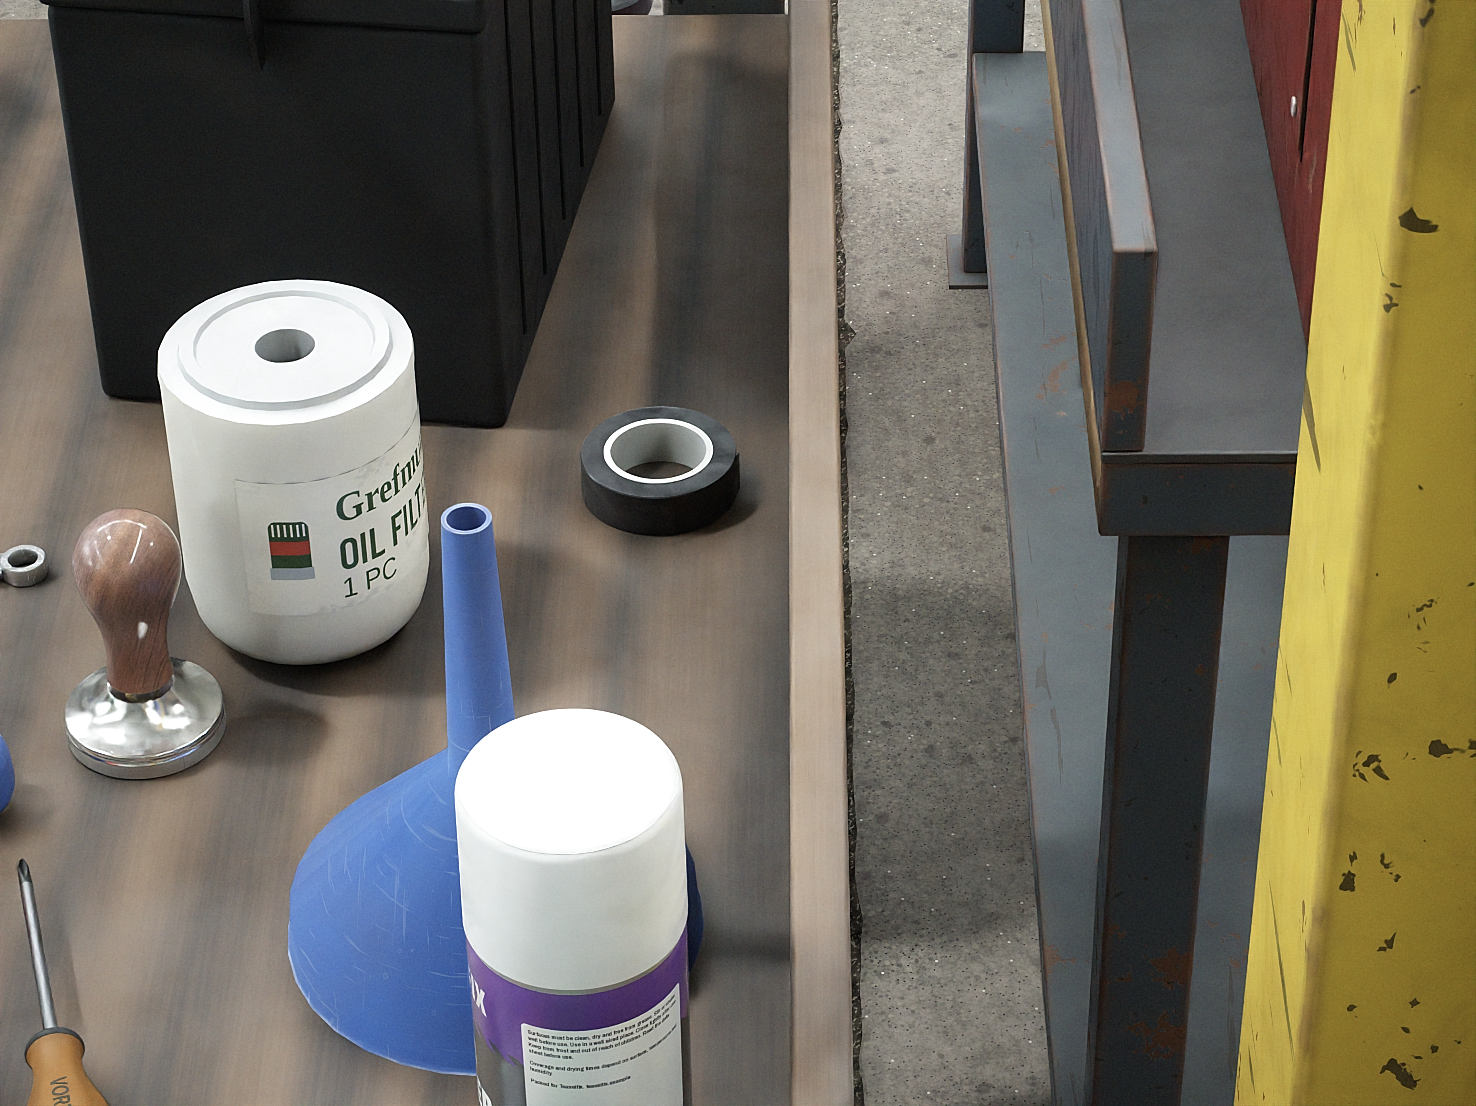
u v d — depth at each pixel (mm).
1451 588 911
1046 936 2223
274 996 1260
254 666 1398
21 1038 1246
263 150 1447
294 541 1340
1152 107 1746
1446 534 901
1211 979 2192
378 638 1384
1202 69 1773
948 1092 2427
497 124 1445
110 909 1295
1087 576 2495
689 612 1421
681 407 1526
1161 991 1775
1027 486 2575
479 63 1410
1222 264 1641
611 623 1416
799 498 1278
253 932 1285
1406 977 993
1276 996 1055
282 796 1340
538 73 1520
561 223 1600
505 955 1050
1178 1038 1794
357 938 1239
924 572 2859
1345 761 946
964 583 2848
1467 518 898
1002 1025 2475
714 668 1394
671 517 1453
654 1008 1069
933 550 2881
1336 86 930
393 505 1355
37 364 1556
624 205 1648
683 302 1587
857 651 2785
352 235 1466
